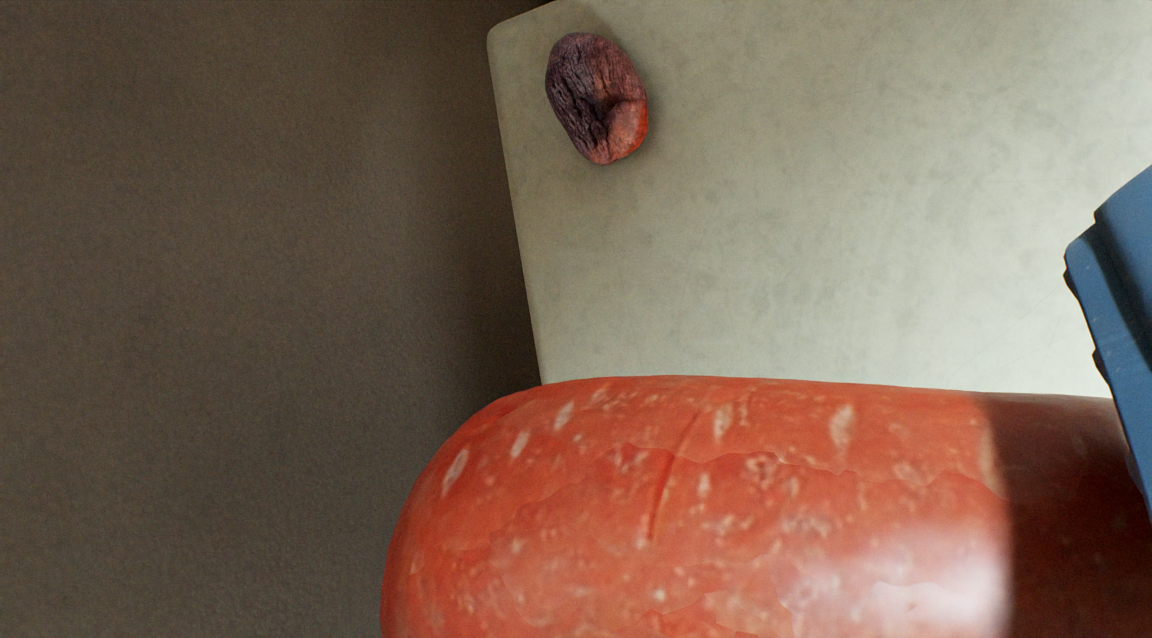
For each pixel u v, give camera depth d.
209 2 0.464
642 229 0.243
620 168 0.245
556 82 0.242
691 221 0.235
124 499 0.377
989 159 0.193
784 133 0.220
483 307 0.663
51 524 0.342
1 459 0.327
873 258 0.210
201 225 0.443
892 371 0.209
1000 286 0.194
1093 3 0.176
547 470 0.062
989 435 0.055
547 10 0.255
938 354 0.203
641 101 0.231
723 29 0.226
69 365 0.363
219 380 0.439
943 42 0.196
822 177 0.215
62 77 0.376
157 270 0.414
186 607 0.395
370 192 0.568
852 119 0.210
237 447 0.442
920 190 0.203
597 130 0.236
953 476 0.052
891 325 0.209
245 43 0.486
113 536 0.368
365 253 0.555
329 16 0.555
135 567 0.375
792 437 0.058
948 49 0.196
